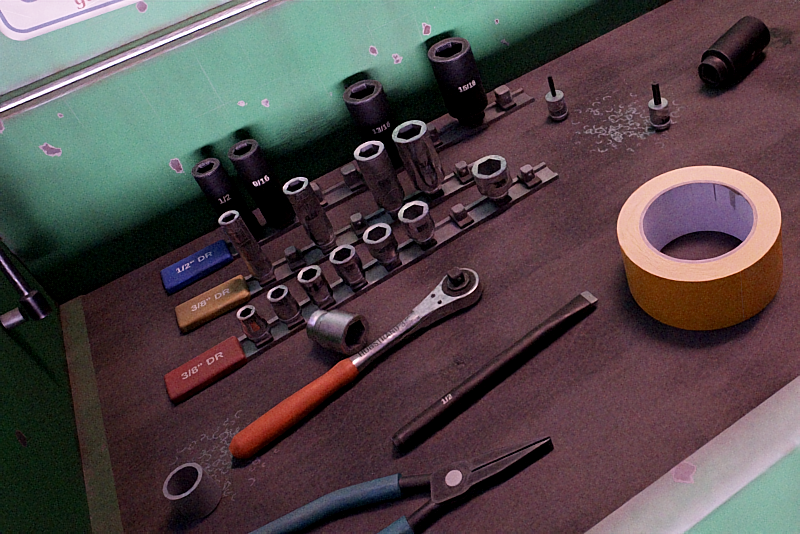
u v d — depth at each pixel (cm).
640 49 83.8
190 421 57.7
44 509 47.9
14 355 55.4
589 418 52.4
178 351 63.0
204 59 66.2
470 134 77.6
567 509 48.0
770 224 55.3
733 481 30.0
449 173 73.8
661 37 84.9
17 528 43.9
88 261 68.9
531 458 50.5
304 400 55.4
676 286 53.4
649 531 29.0
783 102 73.3
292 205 64.5
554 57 85.4
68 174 64.8
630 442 50.6
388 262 64.7
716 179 59.5
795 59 77.9
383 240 63.1
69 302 69.5
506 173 67.0
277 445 54.9
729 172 59.8
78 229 67.2
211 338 63.4
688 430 50.5
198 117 68.2
